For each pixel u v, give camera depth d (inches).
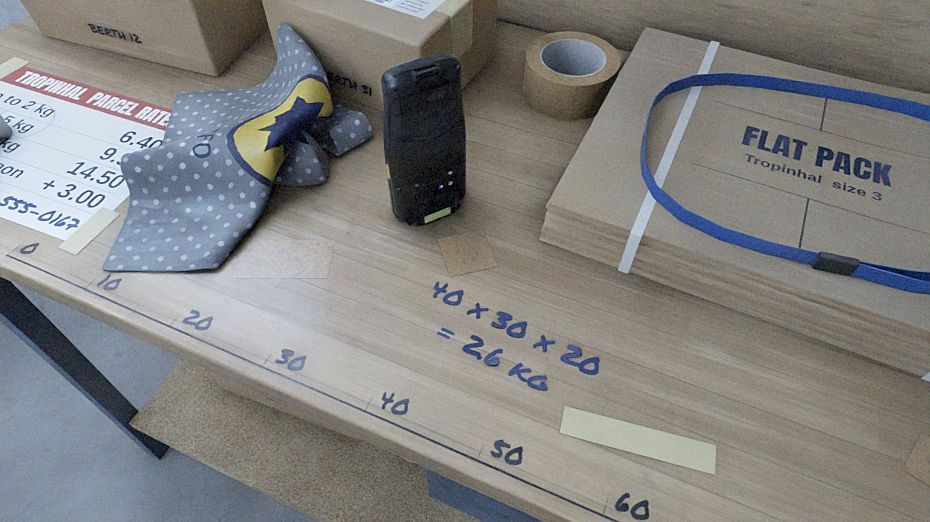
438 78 19.82
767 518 17.40
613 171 23.19
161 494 52.40
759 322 21.55
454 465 18.37
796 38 28.14
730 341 21.07
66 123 28.27
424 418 19.29
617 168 23.29
